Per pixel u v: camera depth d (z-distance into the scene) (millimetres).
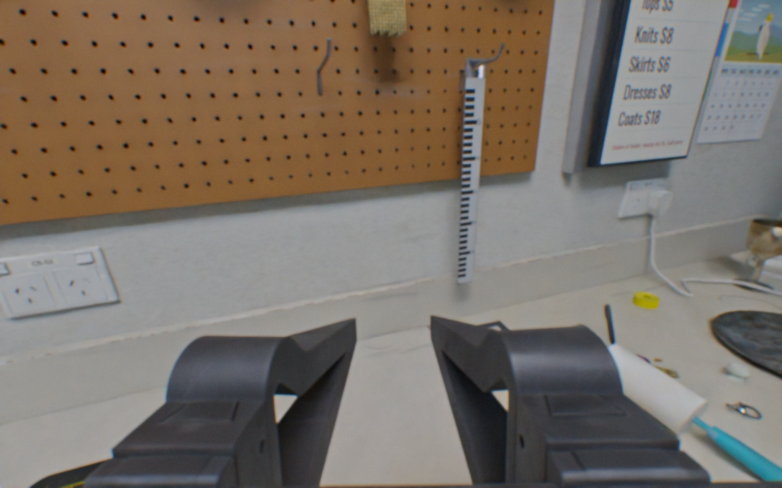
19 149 349
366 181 478
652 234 709
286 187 446
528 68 499
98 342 443
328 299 526
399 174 490
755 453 330
